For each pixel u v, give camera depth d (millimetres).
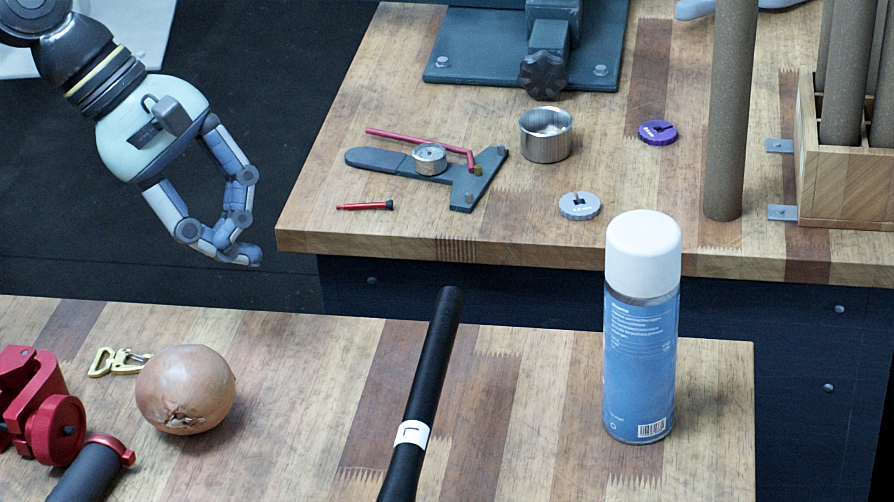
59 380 1099
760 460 1480
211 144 1081
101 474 1033
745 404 1137
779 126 1491
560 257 1321
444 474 1069
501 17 1663
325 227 1329
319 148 1443
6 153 2921
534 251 1319
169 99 1008
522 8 1672
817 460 1474
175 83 1072
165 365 1060
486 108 1513
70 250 2650
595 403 1136
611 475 1070
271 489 1053
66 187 2822
